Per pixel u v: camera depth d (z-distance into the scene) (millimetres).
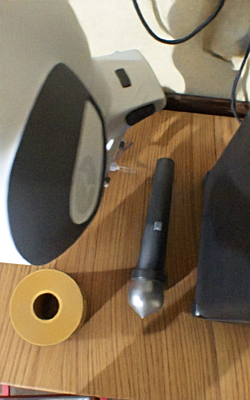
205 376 339
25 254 129
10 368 336
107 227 414
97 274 387
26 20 111
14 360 340
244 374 340
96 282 383
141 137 479
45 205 121
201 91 487
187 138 481
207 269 326
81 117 132
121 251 401
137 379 336
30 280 332
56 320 315
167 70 451
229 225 279
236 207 268
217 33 377
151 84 235
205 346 353
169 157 465
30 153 116
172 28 378
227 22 359
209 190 386
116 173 450
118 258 397
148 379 336
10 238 120
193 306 348
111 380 335
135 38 399
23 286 329
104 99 211
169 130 487
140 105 230
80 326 347
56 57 136
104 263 393
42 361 341
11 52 110
